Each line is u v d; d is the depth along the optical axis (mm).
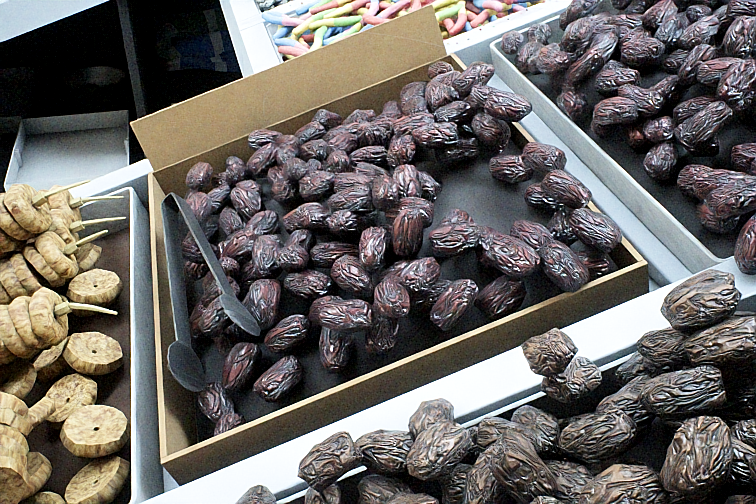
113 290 606
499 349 453
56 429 544
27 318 530
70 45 2084
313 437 422
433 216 531
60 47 2080
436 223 525
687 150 502
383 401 453
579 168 587
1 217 569
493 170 542
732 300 338
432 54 705
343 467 362
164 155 693
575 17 660
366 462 377
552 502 313
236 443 439
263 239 524
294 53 775
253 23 920
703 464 282
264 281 487
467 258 494
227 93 682
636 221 525
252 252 522
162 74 1827
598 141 571
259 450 448
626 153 549
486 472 341
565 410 420
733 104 484
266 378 457
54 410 520
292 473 408
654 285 502
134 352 527
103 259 696
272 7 953
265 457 421
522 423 378
